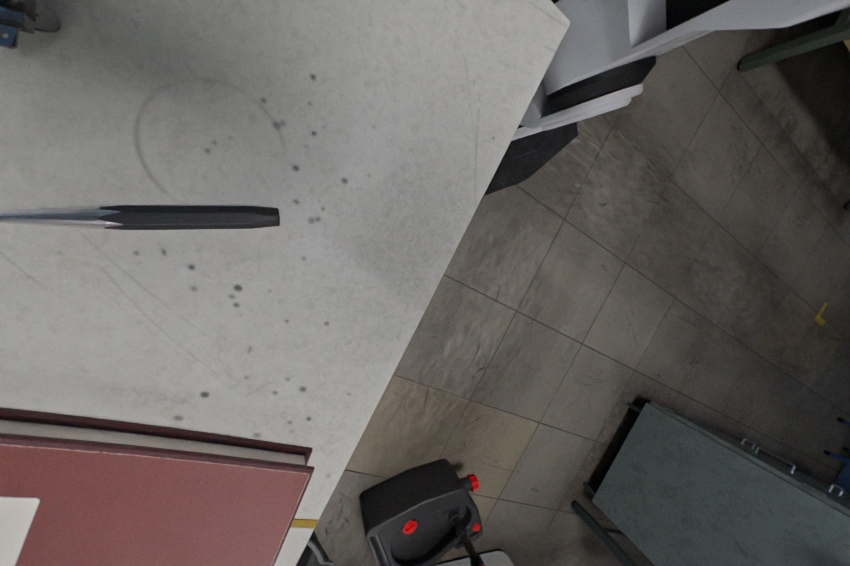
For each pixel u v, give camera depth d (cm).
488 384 136.3
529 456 153.3
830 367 224.9
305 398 20.4
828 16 151.4
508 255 125.8
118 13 14.1
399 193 19.5
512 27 19.4
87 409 16.9
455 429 136.0
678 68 132.0
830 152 173.8
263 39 15.8
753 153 156.3
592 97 47.4
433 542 127.1
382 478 129.9
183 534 17.7
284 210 17.7
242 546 19.0
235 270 17.6
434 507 119.0
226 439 19.1
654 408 155.4
